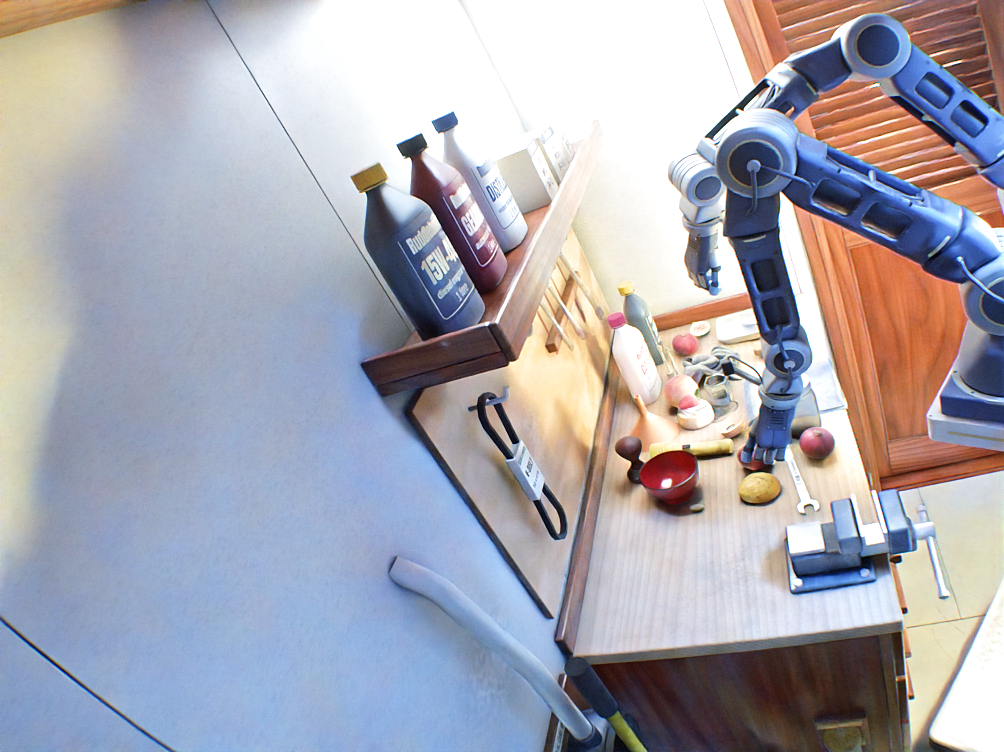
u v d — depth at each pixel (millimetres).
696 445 1372
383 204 751
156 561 499
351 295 830
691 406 1459
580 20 1493
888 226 765
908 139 1560
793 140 756
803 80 864
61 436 453
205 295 615
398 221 748
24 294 449
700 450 1365
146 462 515
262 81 765
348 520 719
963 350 843
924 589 1791
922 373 1946
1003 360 765
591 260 1881
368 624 701
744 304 1797
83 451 467
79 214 506
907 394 2003
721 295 1857
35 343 450
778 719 1110
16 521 407
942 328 1841
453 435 938
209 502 562
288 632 600
